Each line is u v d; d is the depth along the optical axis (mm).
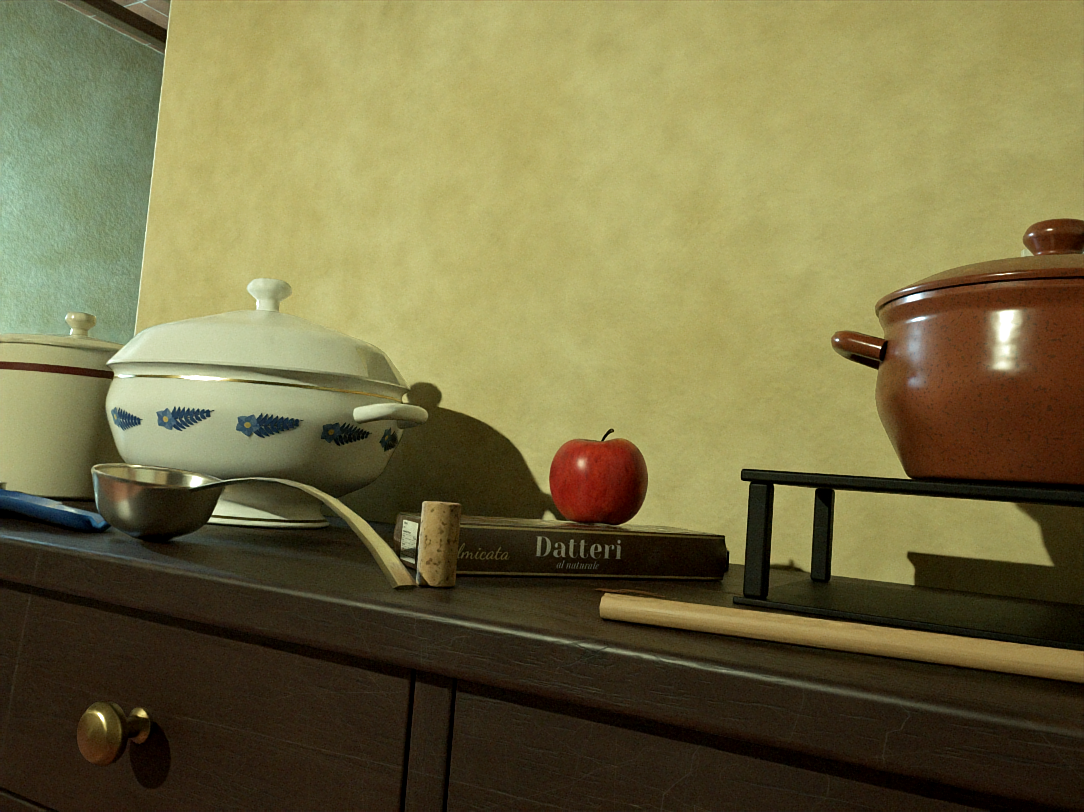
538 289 919
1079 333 435
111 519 587
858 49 782
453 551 487
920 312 494
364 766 440
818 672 330
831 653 372
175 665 513
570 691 368
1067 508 671
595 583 557
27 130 4101
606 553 584
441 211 991
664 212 858
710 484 809
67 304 4285
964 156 731
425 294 990
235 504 783
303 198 1098
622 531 590
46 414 927
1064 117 698
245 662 486
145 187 4621
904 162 753
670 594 530
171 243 1213
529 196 936
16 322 4083
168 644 517
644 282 861
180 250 1202
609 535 586
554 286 910
